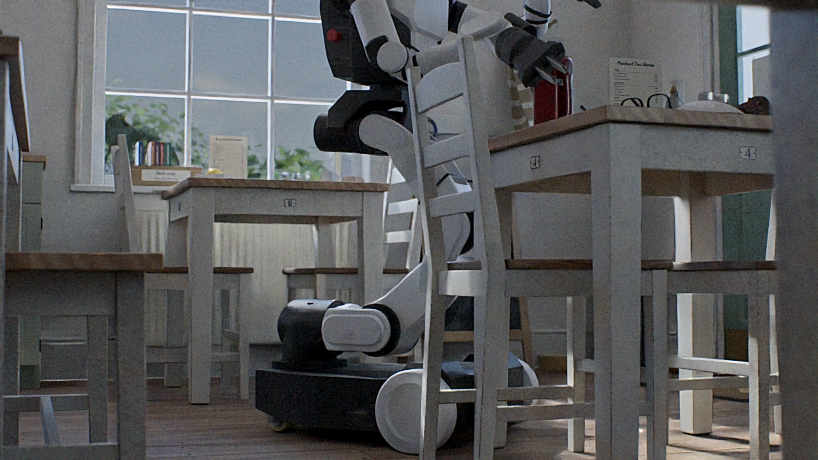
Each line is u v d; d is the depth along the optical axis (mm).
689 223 2876
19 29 4432
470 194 2244
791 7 855
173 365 4153
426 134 2504
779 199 871
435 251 2496
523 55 2489
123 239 3969
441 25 2979
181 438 2831
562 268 2211
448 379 2607
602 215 2135
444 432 2538
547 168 2374
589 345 5210
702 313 2877
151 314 4444
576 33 5290
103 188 4469
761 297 2393
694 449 2637
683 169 2181
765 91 4409
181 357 3699
